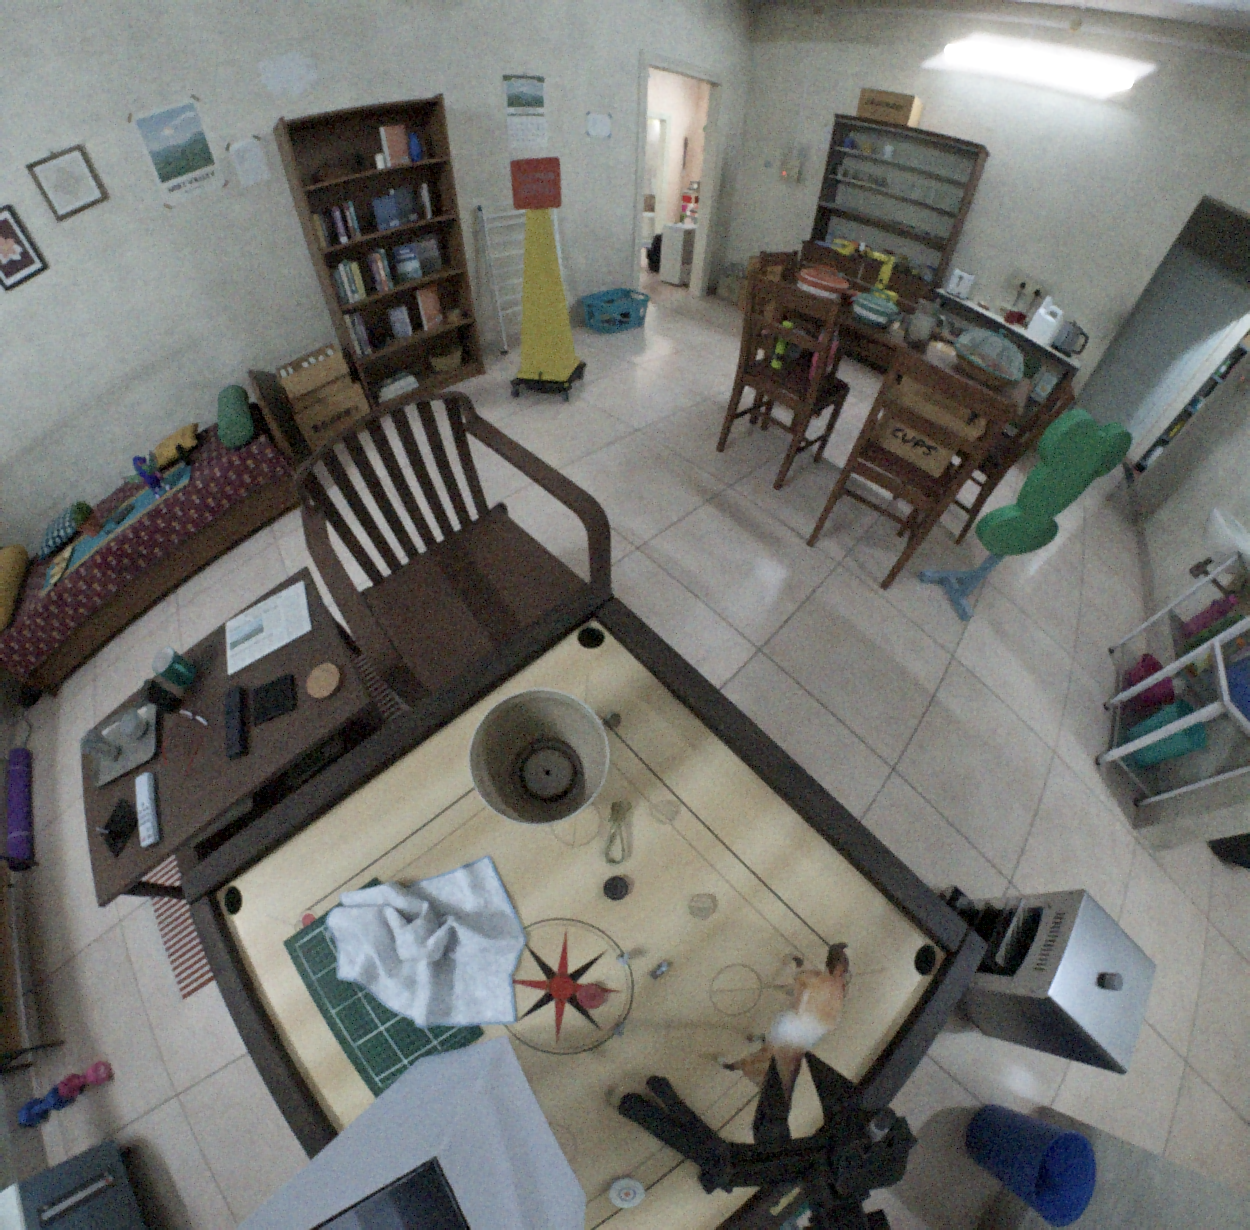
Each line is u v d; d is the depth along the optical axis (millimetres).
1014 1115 443
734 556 1645
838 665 1368
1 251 563
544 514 1777
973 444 980
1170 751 807
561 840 500
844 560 1642
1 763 927
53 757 1050
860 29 1264
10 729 1050
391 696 1307
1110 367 2271
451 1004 375
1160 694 1058
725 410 2294
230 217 1180
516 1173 190
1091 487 2192
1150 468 1981
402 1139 164
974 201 1652
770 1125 189
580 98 1692
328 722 828
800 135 2156
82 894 786
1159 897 716
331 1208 93
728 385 2486
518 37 1228
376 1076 313
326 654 924
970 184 1485
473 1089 235
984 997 570
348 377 1972
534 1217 162
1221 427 1188
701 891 461
